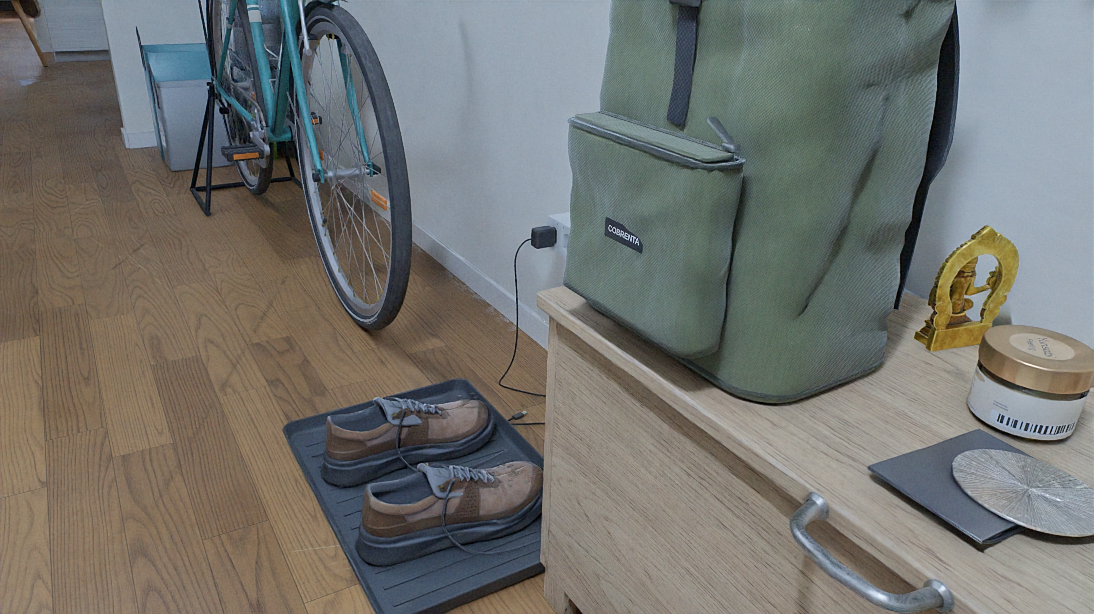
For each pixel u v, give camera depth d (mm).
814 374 684
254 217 2497
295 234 2369
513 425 1478
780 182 612
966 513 547
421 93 2108
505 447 1403
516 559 1152
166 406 1500
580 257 772
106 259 2147
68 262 2119
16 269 2066
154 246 2245
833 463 616
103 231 2341
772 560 663
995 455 616
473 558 1152
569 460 942
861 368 730
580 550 963
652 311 688
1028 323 834
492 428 1403
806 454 626
